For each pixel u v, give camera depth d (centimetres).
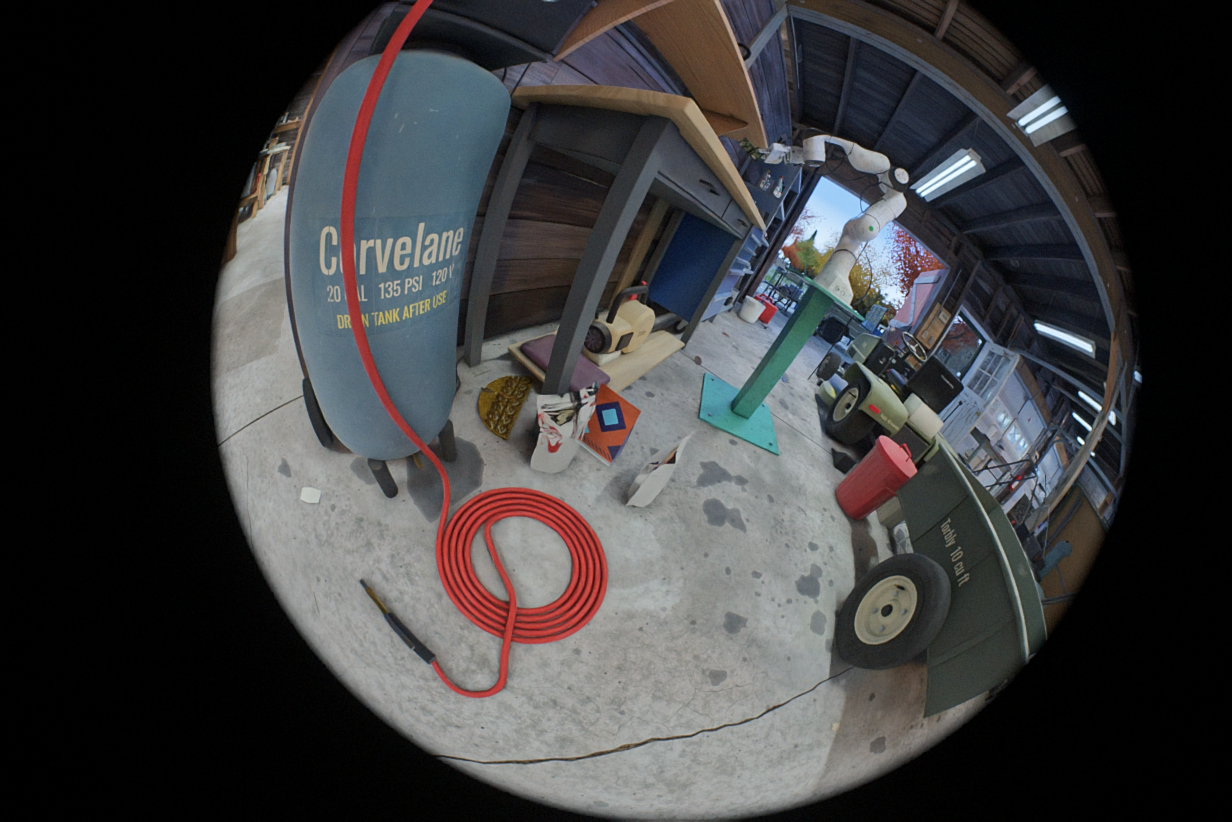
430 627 21.5
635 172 43.3
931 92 94.0
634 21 44.3
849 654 39.5
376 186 14.1
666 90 86.6
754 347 257.4
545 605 39.6
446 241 28.6
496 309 96.0
